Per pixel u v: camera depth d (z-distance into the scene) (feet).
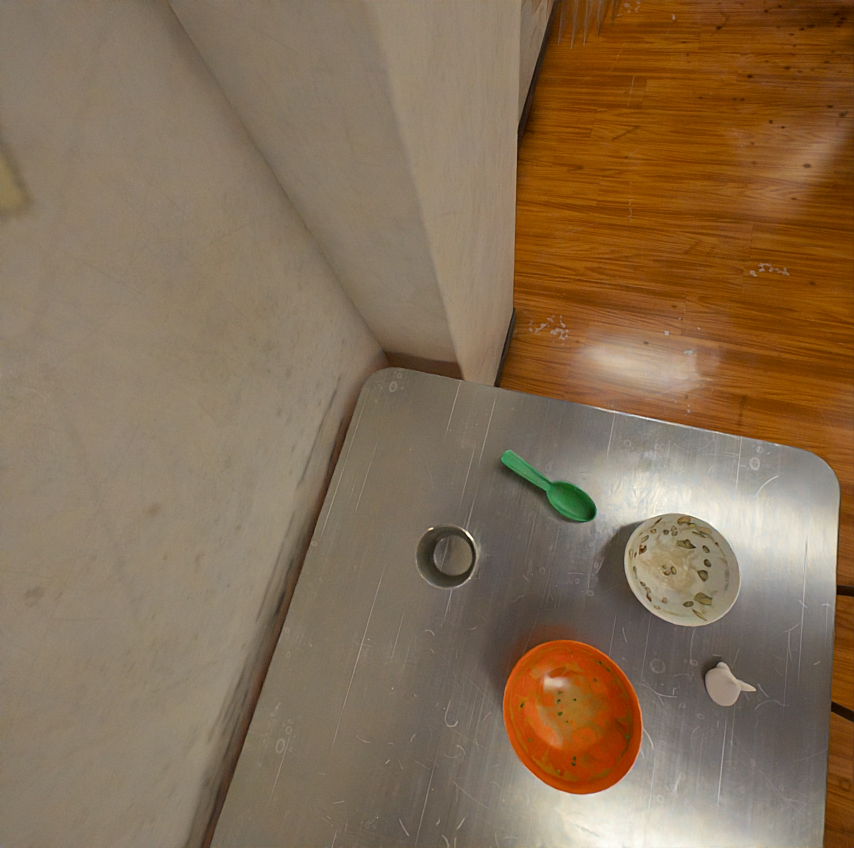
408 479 2.070
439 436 2.106
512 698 1.625
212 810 1.910
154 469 1.214
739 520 1.797
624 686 1.557
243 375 1.485
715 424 4.241
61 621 1.048
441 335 2.227
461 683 1.791
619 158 5.286
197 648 1.566
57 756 1.117
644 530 1.714
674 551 1.778
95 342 0.982
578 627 1.781
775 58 5.334
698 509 1.833
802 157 4.899
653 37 5.735
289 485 1.939
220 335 1.343
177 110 1.049
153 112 0.995
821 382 4.194
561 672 1.723
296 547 2.132
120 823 1.386
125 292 1.023
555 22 6.094
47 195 0.834
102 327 0.989
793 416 4.148
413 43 1.072
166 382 1.189
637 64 5.651
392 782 1.732
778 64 5.302
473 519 1.970
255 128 1.253
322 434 2.137
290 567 2.117
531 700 1.702
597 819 1.596
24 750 1.029
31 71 0.771
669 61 5.581
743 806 1.540
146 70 0.960
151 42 0.957
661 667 1.696
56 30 0.792
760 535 1.769
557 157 5.437
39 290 0.855
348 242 1.668
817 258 4.544
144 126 0.982
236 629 1.782
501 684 1.767
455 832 1.653
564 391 4.575
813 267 4.524
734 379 4.332
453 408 2.135
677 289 4.694
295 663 1.917
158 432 1.200
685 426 1.938
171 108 1.034
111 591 1.165
